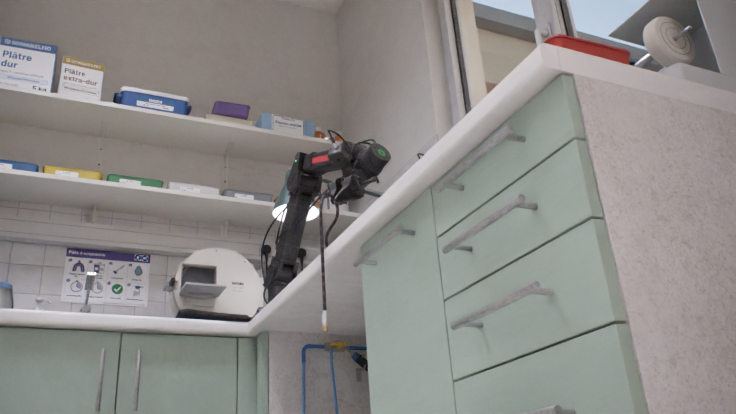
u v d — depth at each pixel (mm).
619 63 965
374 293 1348
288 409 1956
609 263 802
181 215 2732
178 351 1975
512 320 938
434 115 2472
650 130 932
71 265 2524
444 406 1068
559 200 879
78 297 2490
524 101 970
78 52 2892
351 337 2127
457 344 1055
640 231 843
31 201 2543
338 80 3411
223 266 2392
